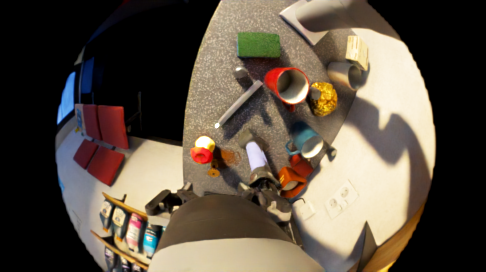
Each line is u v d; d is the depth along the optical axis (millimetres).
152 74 872
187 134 350
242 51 219
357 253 156
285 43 234
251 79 288
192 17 612
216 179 469
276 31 213
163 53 779
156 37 641
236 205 59
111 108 571
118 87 796
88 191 322
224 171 449
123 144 774
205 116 328
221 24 192
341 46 221
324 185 444
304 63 268
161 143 1224
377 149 235
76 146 396
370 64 216
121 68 680
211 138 369
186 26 665
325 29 148
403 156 124
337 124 394
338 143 415
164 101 1067
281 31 213
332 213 348
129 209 431
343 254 208
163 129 1237
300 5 141
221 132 362
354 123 342
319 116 344
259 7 165
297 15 161
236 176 471
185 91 1058
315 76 290
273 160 448
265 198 150
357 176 300
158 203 90
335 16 79
